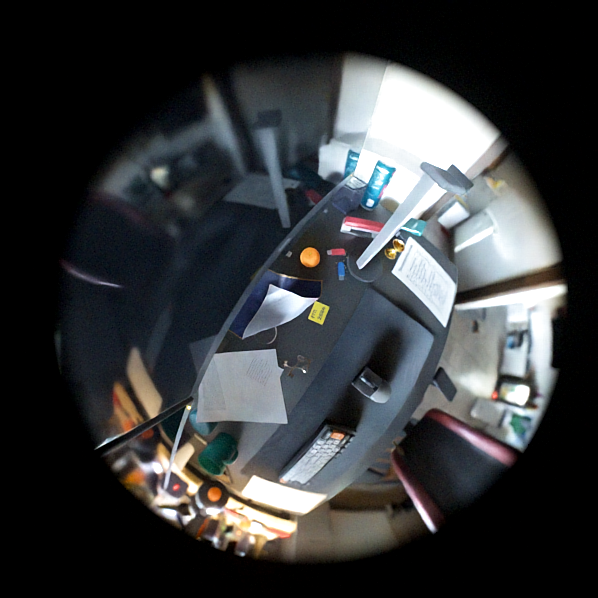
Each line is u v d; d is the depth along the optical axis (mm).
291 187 90
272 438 230
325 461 194
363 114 60
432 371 264
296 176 84
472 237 763
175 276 51
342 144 89
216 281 84
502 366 824
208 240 59
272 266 306
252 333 266
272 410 248
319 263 309
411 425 462
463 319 1024
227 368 261
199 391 243
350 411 247
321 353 274
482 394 835
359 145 114
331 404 251
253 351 270
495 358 928
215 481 120
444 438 247
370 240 324
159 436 57
